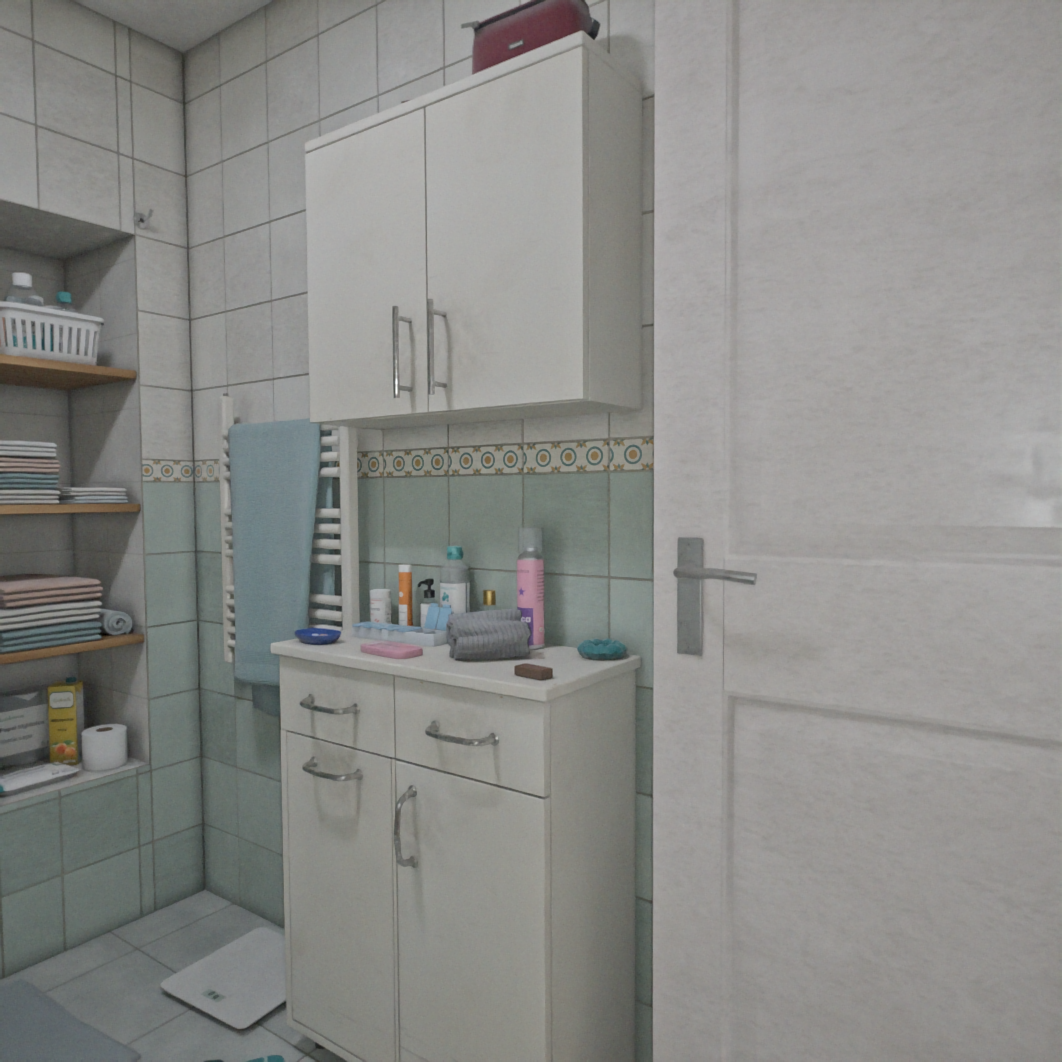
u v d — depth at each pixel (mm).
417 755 1410
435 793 1389
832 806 1130
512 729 1283
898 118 1045
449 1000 1390
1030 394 977
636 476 1469
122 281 2197
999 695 1007
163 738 2247
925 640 1051
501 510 1656
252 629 1987
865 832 1107
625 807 1466
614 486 1497
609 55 1333
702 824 1236
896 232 1052
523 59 1333
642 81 1428
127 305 2188
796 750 1155
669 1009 1282
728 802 1216
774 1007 1190
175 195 2237
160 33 2152
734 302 1180
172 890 2280
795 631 1144
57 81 1982
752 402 1171
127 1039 1713
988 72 987
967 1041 1047
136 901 2195
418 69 1737
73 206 2019
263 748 2167
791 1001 1175
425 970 1422
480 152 1394
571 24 1355
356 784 1507
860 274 1079
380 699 1459
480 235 1402
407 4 1747
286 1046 1688
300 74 1961
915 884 1074
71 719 2202
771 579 1160
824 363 1110
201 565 2301
